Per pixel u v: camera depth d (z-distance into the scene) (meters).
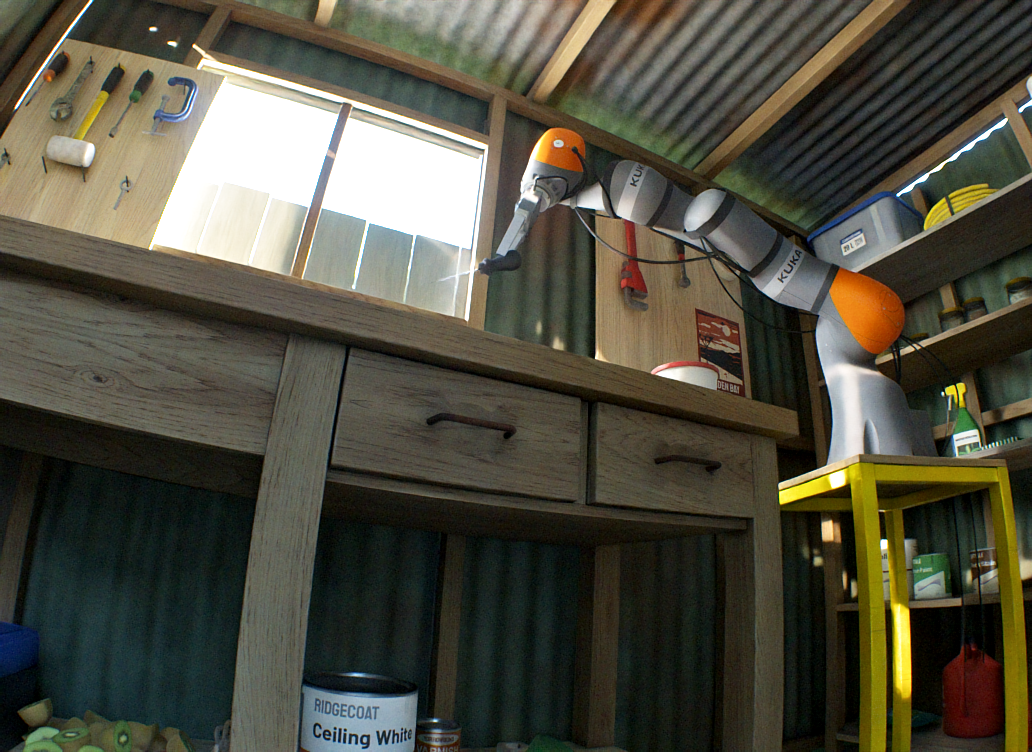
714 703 1.423
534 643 1.279
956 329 1.380
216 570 1.024
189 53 1.275
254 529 0.547
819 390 1.807
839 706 1.429
